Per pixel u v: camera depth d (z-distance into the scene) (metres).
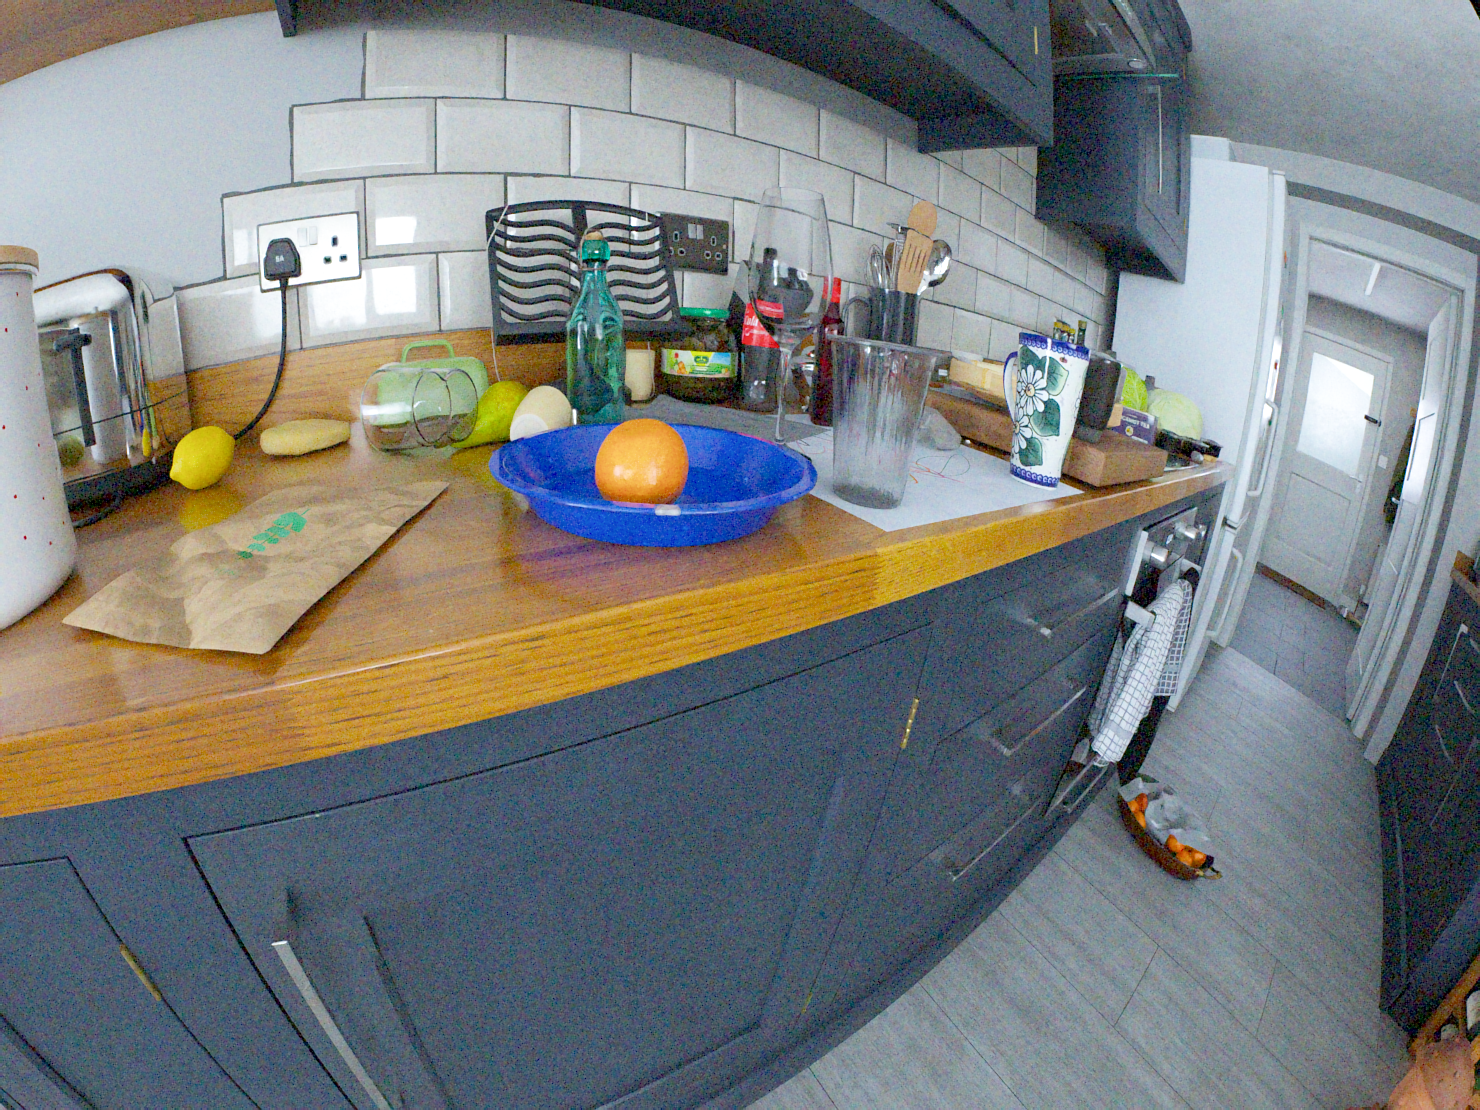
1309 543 2.545
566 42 0.647
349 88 0.570
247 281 0.608
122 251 0.514
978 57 0.563
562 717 0.313
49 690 0.191
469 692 0.253
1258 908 0.780
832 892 0.562
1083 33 0.692
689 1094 0.662
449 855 0.316
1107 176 0.931
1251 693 1.564
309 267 0.631
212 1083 0.306
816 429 0.676
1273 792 1.080
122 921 0.234
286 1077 0.334
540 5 0.615
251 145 0.545
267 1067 0.322
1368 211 0.682
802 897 0.543
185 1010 0.273
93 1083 0.266
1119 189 0.913
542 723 0.308
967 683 0.526
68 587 0.289
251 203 0.570
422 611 0.267
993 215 1.103
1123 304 1.443
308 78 0.540
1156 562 0.749
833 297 0.649
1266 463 1.057
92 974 0.233
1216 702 1.554
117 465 0.445
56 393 0.384
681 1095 0.650
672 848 0.415
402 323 0.721
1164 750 1.381
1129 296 1.411
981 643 0.510
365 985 0.328
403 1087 0.393
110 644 0.230
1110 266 1.413
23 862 0.197
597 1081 0.541
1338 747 1.129
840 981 0.721
